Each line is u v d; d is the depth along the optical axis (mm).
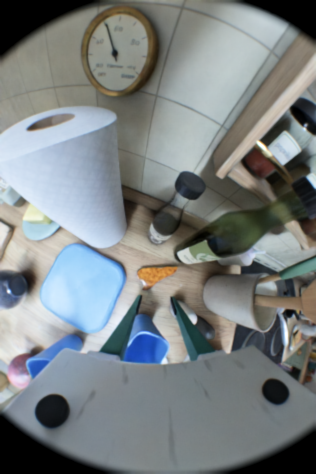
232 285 185
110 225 156
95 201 94
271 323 126
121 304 196
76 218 95
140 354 120
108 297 174
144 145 145
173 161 162
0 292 62
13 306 79
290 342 285
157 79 59
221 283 216
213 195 204
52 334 118
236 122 77
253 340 243
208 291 239
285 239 235
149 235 236
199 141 121
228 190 181
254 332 259
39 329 109
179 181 95
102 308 163
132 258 240
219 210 238
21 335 82
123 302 199
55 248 185
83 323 139
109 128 55
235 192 178
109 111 63
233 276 209
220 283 219
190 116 94
